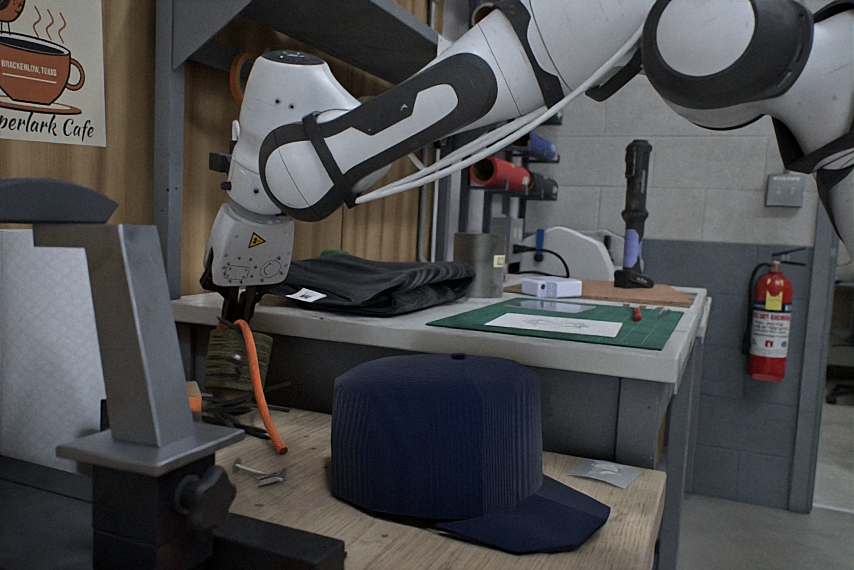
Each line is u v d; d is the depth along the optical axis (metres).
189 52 1.029
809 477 2.701
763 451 2.759
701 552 2.339
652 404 0.818
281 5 1.152
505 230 1.879
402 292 1.055
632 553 0.569
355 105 0.778
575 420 0.865
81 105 0.964
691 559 2.285
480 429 0.581
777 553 2.359
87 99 0.972
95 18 0.974
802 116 0.555
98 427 0.659
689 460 2.790
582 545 0.579
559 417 0.872
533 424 0.631
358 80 1.656
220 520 0.435
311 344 1.007
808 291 2.662
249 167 0.801
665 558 1.876
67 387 0.640
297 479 0.694
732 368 2.783
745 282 2.745
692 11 0.518
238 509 0.617
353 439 0.625
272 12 1.194
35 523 0.504
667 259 2.852
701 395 2.835
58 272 0.629
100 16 0.981
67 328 0.636
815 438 2.685
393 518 0.614
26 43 0.883
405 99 0.649
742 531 2.523
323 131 0.676
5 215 0.440
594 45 0.621
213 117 1.209
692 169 2.794
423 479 0.586
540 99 0.665
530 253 2.122
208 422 0.866
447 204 2.096
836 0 0.552
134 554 0.426
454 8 2.241
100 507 0.434
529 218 3.063
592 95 0.684
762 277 2.632
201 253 1.209
